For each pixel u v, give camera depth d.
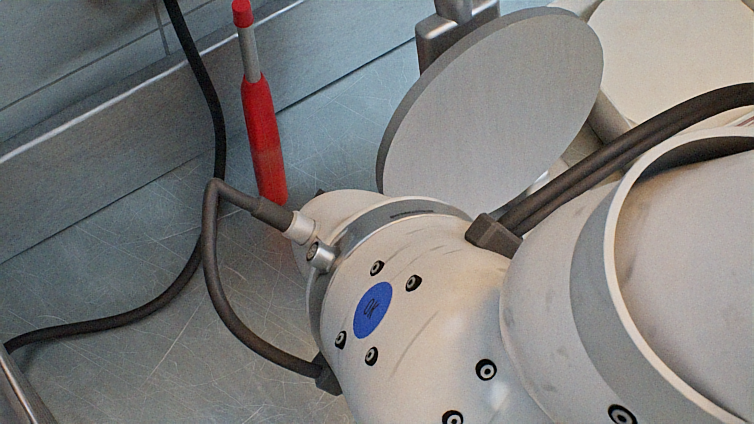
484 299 0.403
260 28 0.765
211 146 0.836
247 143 0.841
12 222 0.775
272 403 0.760
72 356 0.776
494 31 0.606
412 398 0.401
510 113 0.658
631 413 0.328
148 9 0.743
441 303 0.406
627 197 0.340
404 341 0.407
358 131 0.844
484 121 0.650
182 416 0.757
